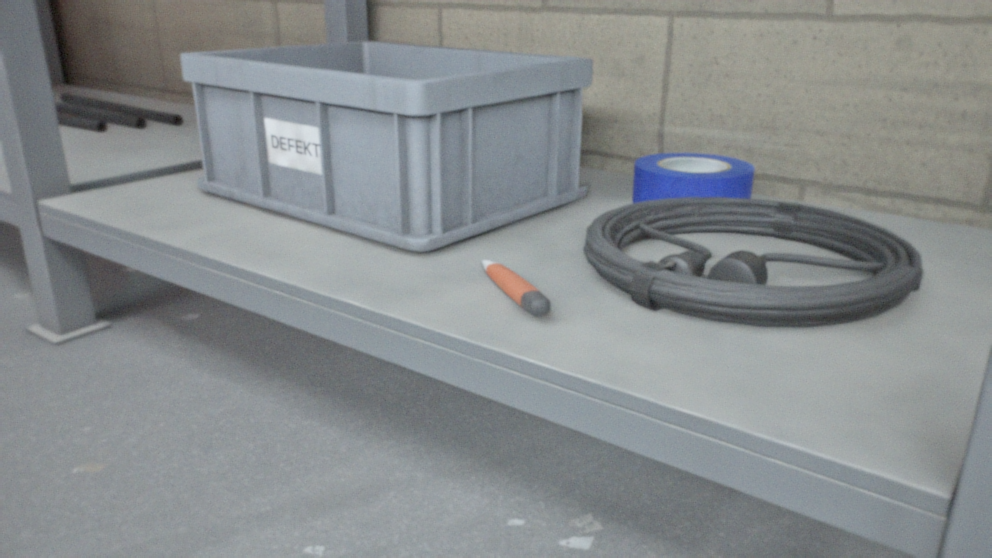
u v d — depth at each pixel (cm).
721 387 55.0
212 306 115.9
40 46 95.6
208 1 163.9
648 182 94.6
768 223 85.3
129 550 67.1
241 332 107.6
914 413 52.0
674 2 107.0
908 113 94.4
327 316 71.5
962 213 94.1
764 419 51.1
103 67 193.9
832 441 48.8
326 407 89.1
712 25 104.9
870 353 60.1
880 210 99.2
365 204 83.7
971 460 42.1
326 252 81.3
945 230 89.1
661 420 53.5
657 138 113.9
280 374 96.4
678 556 66.6
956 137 92.3
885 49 94.0
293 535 68.8
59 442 82.5
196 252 81.3
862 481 46.4
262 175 92.6
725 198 87.6
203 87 96.8
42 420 86.5
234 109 93.9
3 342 104.5
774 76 102.1
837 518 48.0
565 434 84.0
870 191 99.3
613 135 117.9
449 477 76.8
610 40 114.0
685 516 71.4
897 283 64.6
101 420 86.5
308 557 66.3
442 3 129.5
